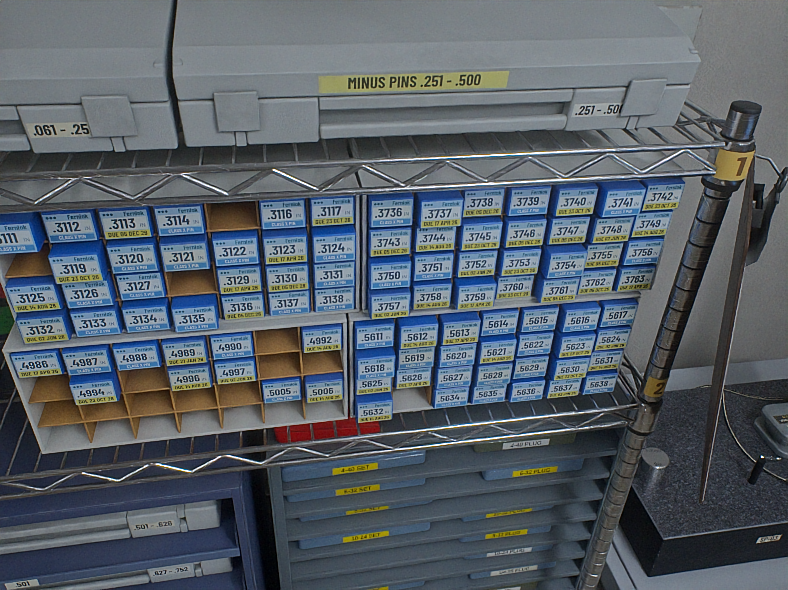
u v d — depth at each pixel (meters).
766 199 0.683
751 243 0.641
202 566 0.896
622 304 0.704
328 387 0.693
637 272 0.693
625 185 0.624
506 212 0.628
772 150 1.360
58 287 0.590
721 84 1.256
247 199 0.537
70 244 0.571
